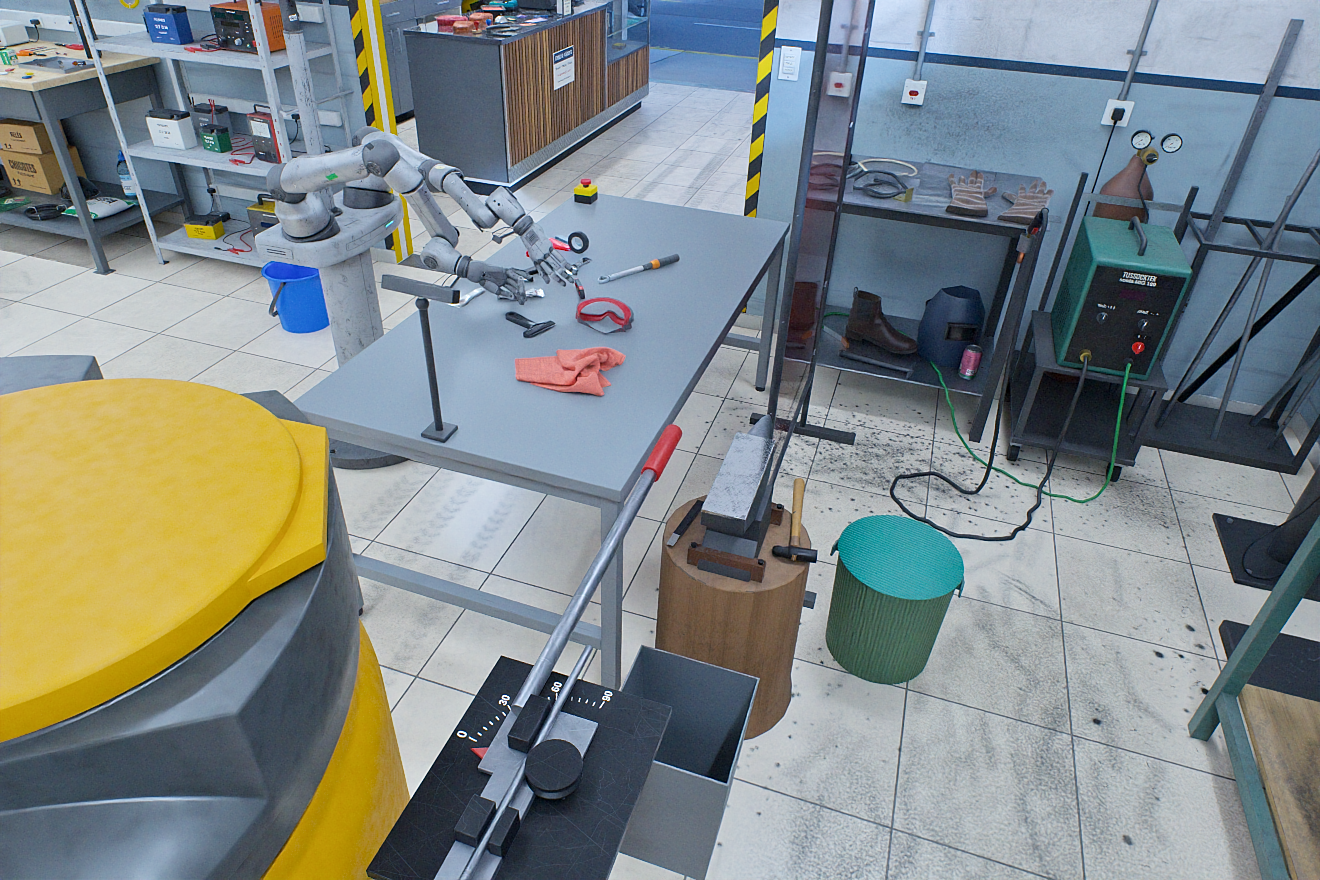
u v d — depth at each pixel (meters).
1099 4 2.813
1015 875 1.811
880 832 1.880
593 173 5.688
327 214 2.491
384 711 1.079
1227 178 2.919
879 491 2.906
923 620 2.076
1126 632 2.404
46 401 0.949
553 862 0.814
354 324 2.794
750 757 2.027
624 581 2.503
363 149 2.203
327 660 0.824
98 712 0.669
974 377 3.168
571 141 5.850
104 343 3.565
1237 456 3.099
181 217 4.646
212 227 4.183
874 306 3.280
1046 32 2.903
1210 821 1.930
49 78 3.654
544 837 0.834
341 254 2.537
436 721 2.080
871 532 2.212
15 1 4.237
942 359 3.215
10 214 4.208
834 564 2.596
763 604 1.821
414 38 4.824
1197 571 2.625
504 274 2.381
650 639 2.321
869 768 2.013
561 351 2.178
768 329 3.261
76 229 4.078
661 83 8.015
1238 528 2.775
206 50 3.561
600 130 6.456
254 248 4.149
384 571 2.195
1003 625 2.409
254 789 0.728
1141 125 2.958
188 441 0.895
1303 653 2.301
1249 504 2.917
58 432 0.901
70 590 0.714
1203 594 2.542
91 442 0.888
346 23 3.722
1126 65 2.879
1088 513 2.845
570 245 2.753
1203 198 3.016
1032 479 2.993
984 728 2.118
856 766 2.016
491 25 5.021
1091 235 2.731
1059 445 2.802
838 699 2.176
